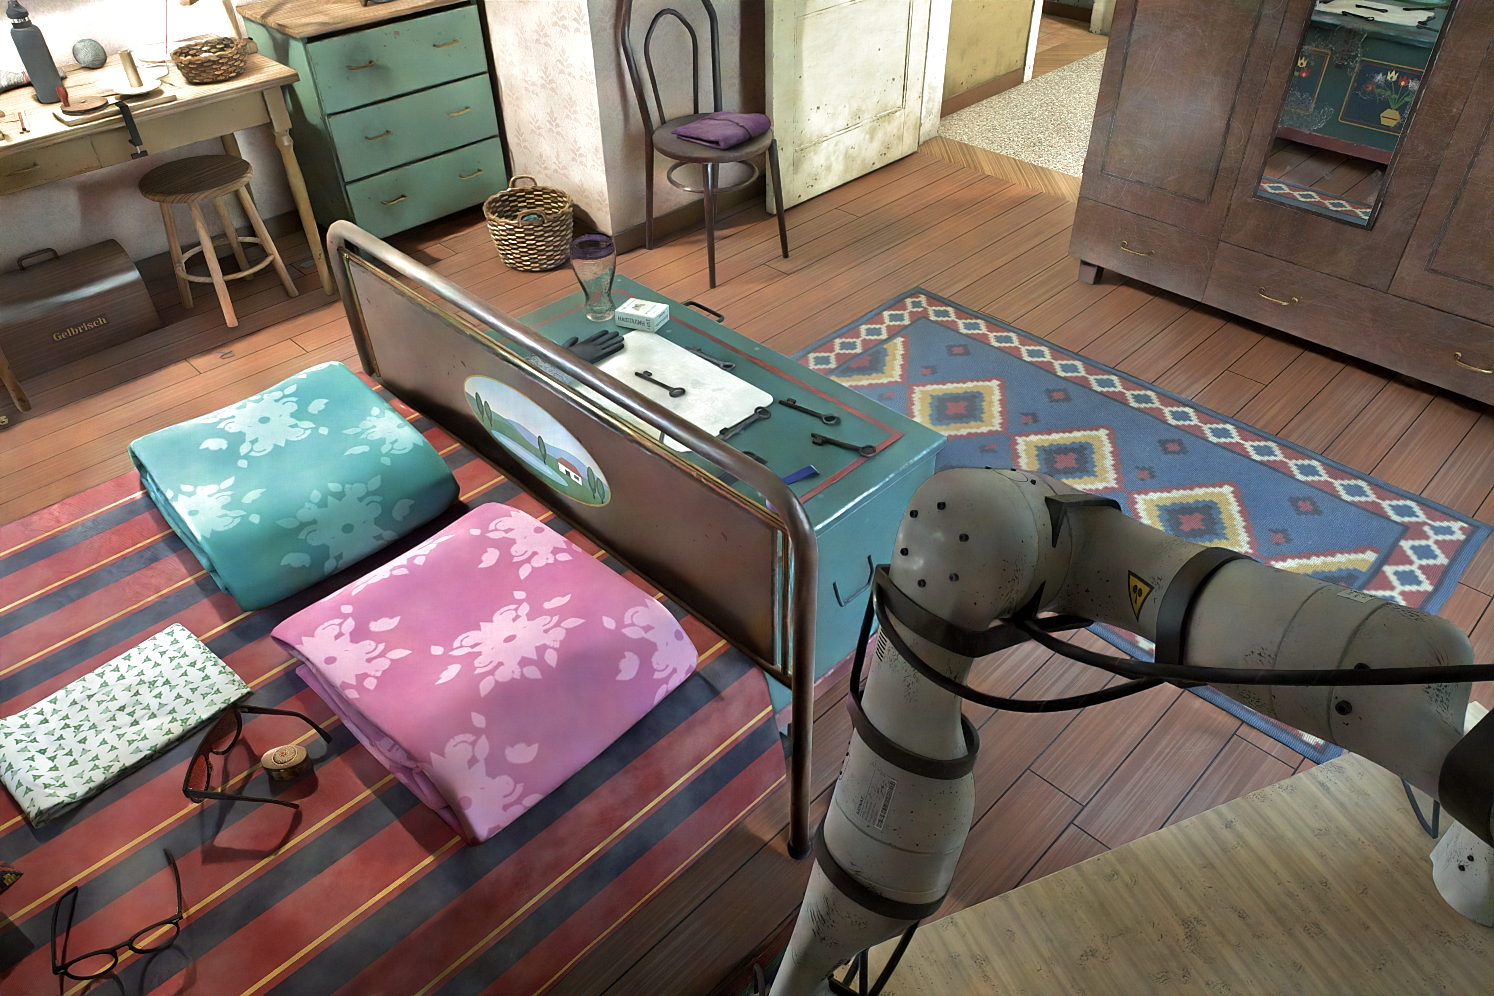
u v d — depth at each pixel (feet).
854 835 2.183
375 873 4.311
